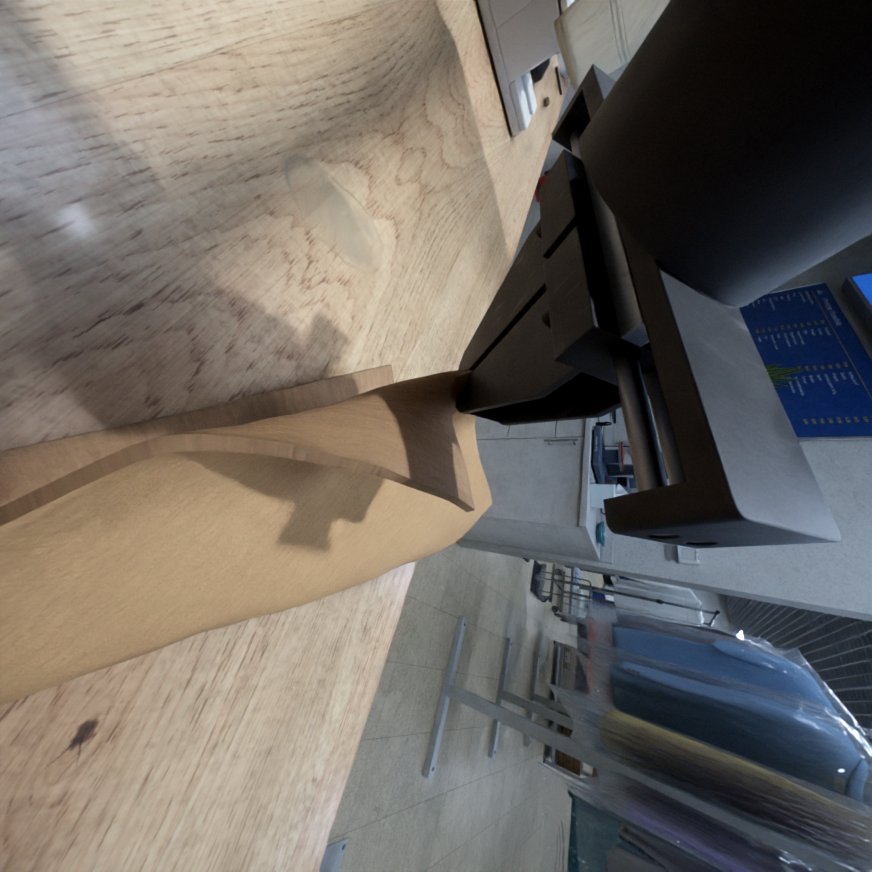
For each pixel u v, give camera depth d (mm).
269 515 123
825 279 2045
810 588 1287
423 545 248
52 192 132
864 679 2986
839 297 1934
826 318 1887
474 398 130
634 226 61
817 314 1926
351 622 253
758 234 53
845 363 1701
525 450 1759
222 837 172
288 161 224
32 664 84
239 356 191
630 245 69
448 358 401
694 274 61
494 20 539
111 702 140
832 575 1281
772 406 57
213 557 111
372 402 109
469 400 134
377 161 305
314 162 244
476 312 478
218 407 175
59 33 136
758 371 60
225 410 178
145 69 160
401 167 337
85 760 133
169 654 157
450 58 445
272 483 115
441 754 1921
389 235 315
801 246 54
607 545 1701
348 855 1325
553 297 81
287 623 209
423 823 1747
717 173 50
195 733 165
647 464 59
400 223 331
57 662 89
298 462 120
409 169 349
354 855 1350
